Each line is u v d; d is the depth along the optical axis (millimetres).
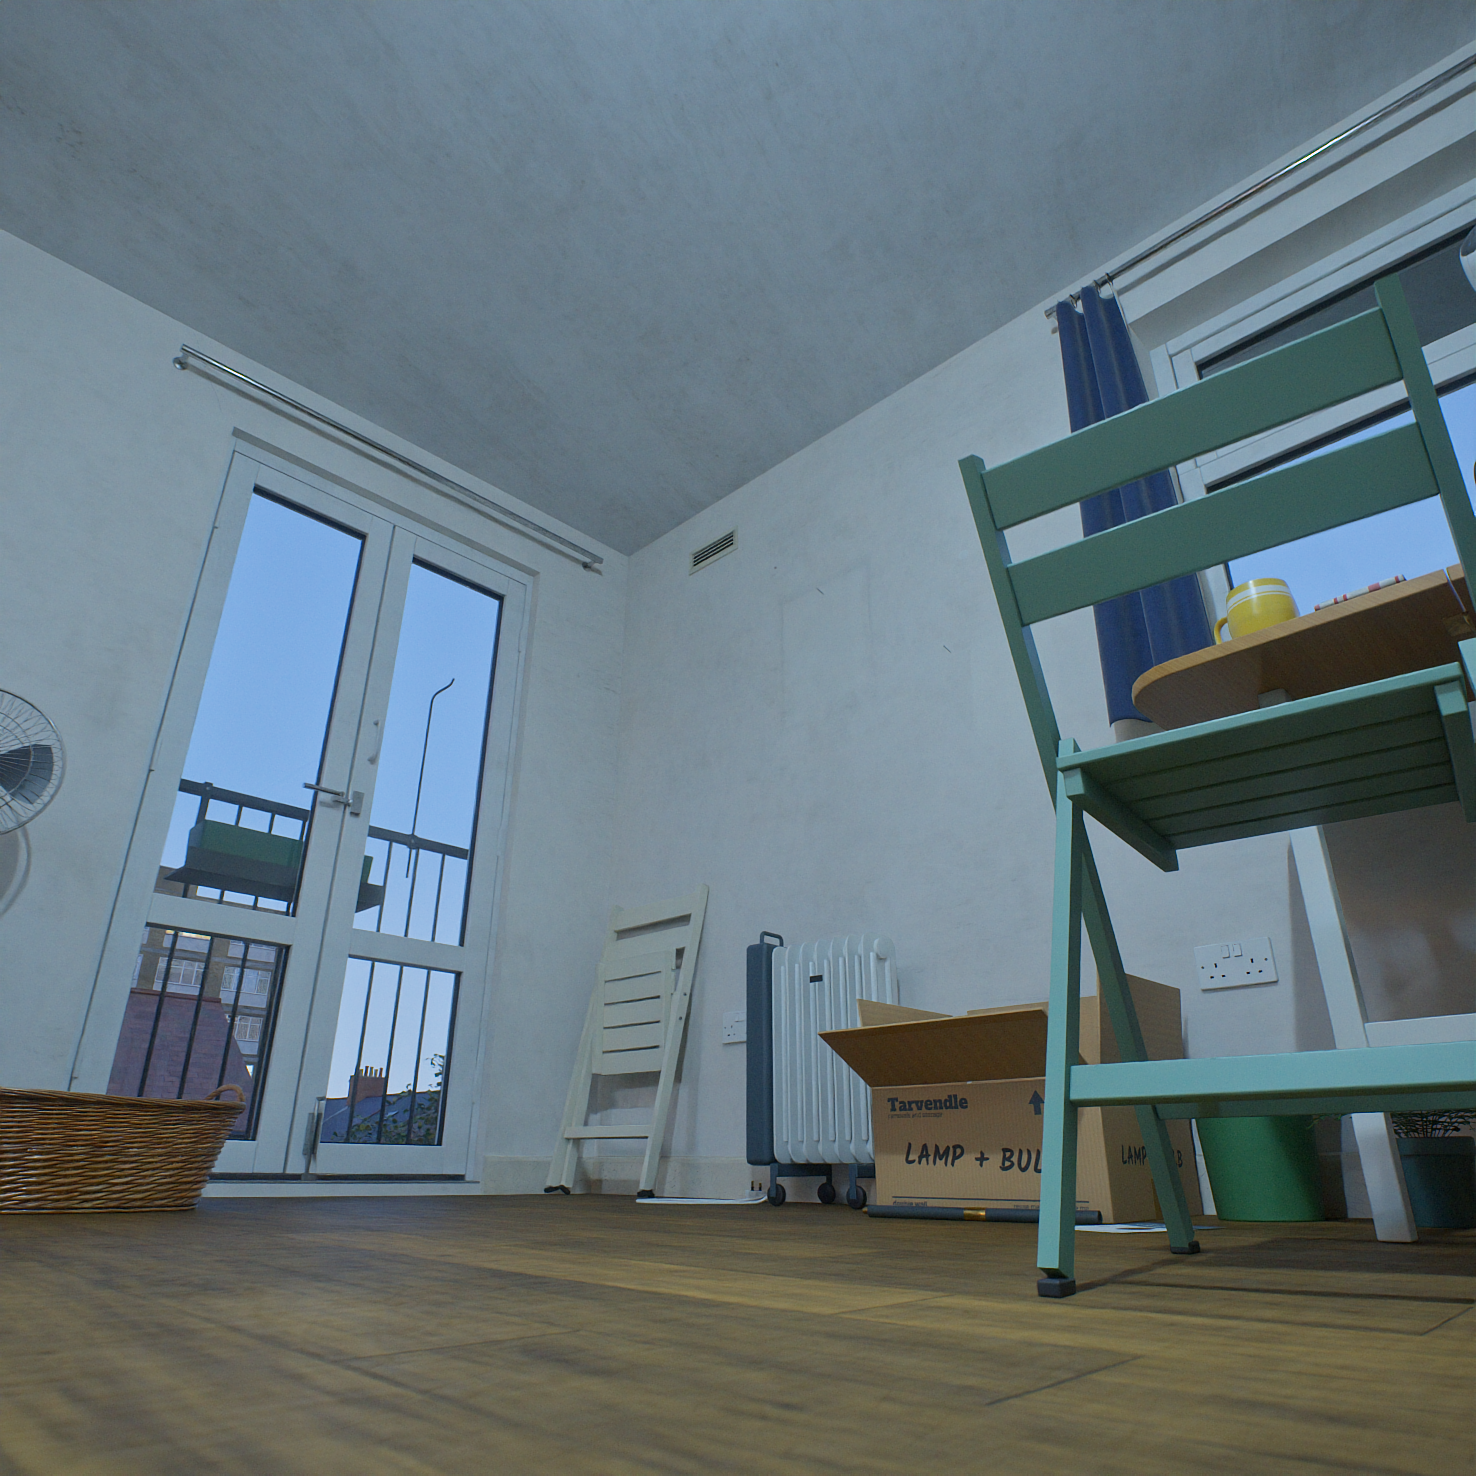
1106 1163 1569
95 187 2427
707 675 3352
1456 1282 750
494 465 3427
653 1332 552
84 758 2341
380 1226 1393
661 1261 951
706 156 2361
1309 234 2267
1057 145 2325
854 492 3090
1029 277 2681
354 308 2790
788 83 2196
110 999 2274
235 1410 365
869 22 2072
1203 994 1923
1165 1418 363
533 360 2975
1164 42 2100
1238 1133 1603
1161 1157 1027
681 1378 434
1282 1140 1576
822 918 2677
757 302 2769
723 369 3007
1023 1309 641
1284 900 1868
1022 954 2226
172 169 2385
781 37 2103
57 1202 1633
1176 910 2009
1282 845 1899
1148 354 2597
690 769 3270
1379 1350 486
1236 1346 504
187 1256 922
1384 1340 513
